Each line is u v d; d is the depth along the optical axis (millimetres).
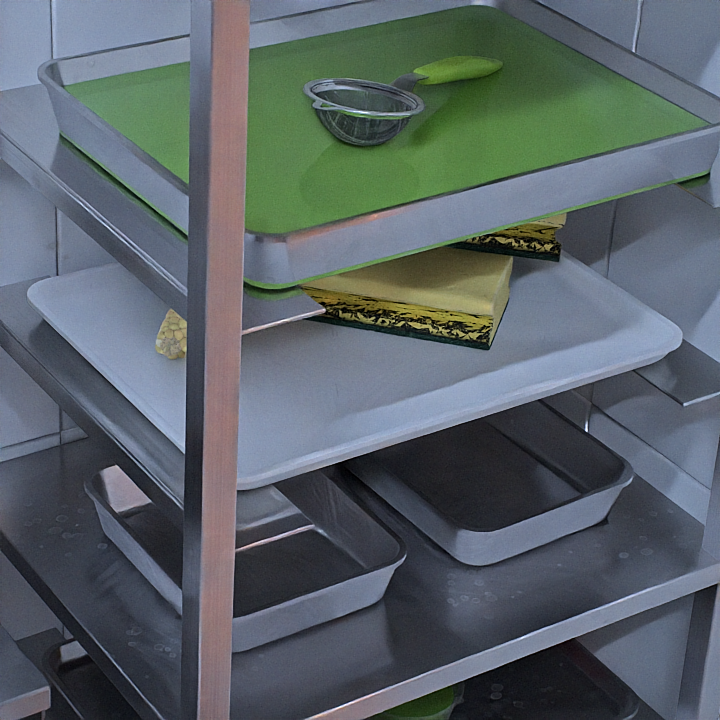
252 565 1622
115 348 1573
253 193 1383
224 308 1267
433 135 1477
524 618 1589
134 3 1617
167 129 1461
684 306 1711
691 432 1742
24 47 1581
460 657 1545
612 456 1707
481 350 1601
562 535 1673
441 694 1730
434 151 1455
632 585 1633
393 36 1630
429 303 1592
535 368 1582
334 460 1452
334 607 1559
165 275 1350
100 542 1642
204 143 1212
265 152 1438
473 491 1726
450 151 1456
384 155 1445
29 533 1648
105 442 1491
